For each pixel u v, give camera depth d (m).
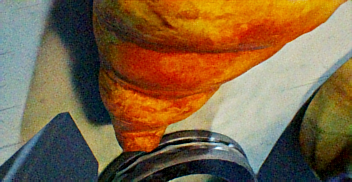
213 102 0.184
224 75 0.127
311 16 0.114
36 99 0.160
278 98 0.192
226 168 0.187
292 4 0.107
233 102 0.187
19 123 0.164
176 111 0.140
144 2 0.105
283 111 0.198
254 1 0.103
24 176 0.060
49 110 0.164
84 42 0.151
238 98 0.186
